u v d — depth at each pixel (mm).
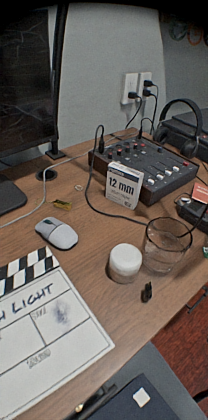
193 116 978
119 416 451
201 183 665
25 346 337
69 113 742
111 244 488
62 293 401
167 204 588
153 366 566
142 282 427
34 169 678
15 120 488
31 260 437
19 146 538
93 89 737
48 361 324
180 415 488
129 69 771
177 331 1090
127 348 346
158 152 680
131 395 480
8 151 527
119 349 344
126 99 836
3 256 455
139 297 406
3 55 378
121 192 550
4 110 456
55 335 351
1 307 377
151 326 371
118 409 460
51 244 475
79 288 413
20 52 394
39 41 400
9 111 465
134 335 360
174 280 433
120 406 464
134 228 524
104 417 449
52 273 428
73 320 369
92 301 397
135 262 384
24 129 517
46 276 423
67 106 719
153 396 479
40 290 403
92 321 369
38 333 352
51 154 728
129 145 702
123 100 832
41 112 517
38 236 495
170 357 1006
